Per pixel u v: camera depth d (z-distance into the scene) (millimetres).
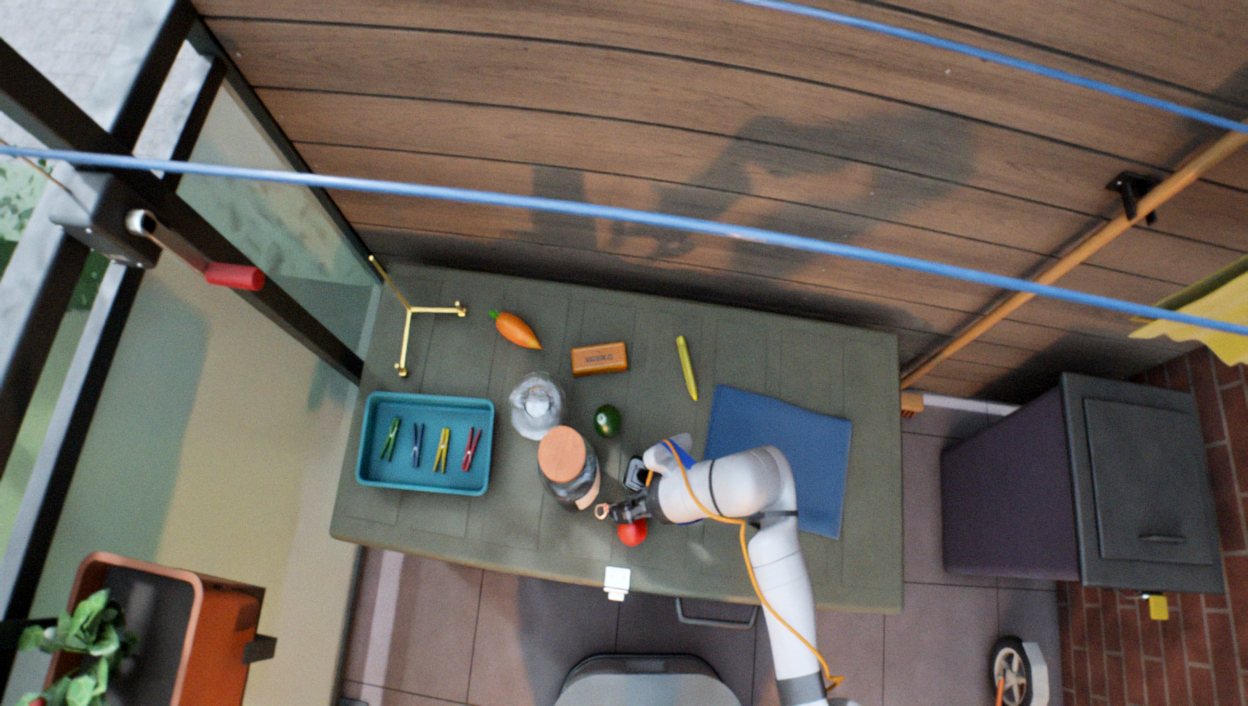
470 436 1039
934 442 1685
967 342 1199
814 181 880
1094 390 1112
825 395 1128
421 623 1430
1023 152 744
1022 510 1228
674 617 1489
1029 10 555
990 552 1339
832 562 1035
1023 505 1227
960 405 1728
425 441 1038
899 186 857
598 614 1477
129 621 573
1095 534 1019
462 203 1045
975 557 1405
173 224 630
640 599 1496
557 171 934
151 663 563
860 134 771
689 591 1003
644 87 747
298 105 823
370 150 918
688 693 1165
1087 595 1451
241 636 652
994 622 1537
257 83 782
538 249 1177
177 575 567
